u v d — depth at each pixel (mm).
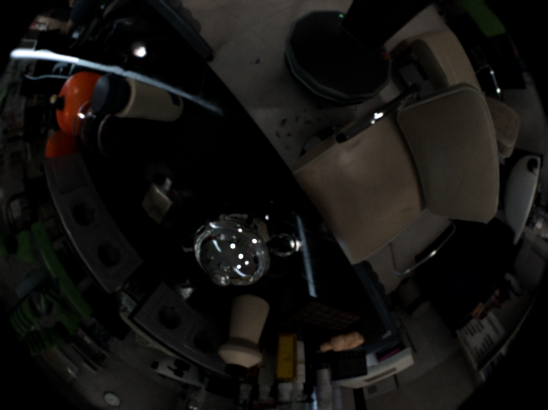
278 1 724
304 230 231
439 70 390
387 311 570
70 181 134
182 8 470
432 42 322
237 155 211
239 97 990
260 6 752
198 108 197
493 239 450
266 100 983
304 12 745
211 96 192
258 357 160
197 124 203
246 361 152
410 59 733
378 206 564
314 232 231
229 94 190
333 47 626
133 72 183
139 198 245
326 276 252
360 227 590
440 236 1098
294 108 983
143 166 228
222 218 168
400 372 566
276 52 878
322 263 245
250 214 177
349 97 703
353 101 775
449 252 860
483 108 129
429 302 874
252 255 151
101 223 166
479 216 253
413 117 369
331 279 253
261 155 208
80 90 111
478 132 178
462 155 264
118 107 100
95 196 173
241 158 211
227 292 283
